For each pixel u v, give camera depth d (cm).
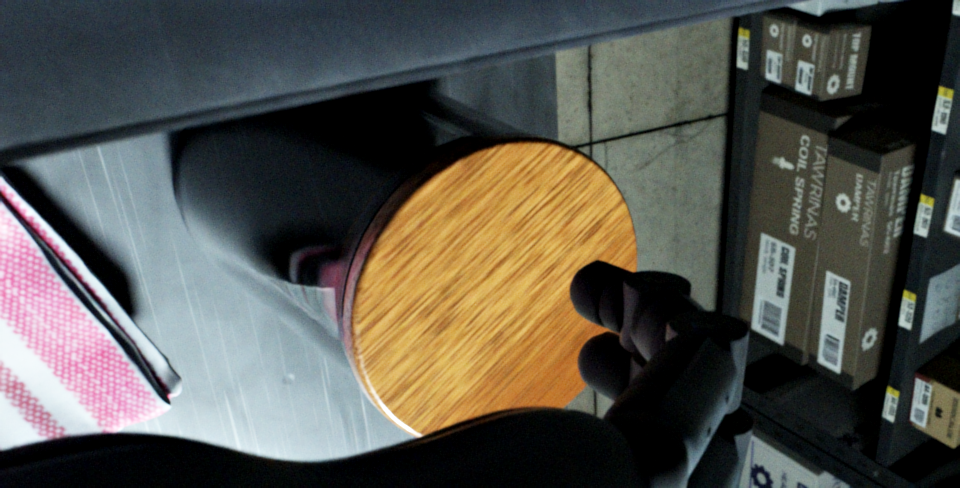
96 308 30.7
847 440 198.7
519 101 41.4
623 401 16.5
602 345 24.0
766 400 187.2
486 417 14.1
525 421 14.2
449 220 26.7
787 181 168.4
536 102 42.0
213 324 35.8
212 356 36.3
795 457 192.8
